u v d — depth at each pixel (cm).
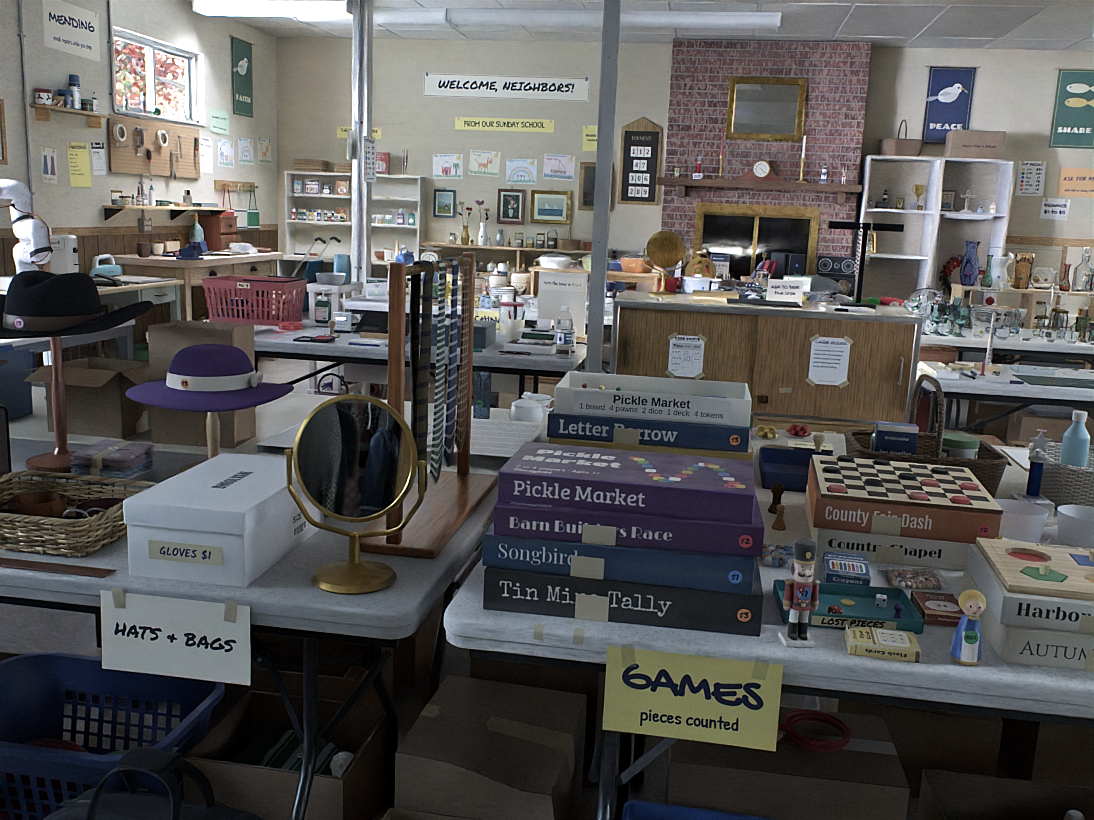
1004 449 267.5
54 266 587.5
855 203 829.6
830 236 837.9
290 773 199.3
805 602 138.1
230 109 839.1
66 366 246.3
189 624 149.9
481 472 222.7
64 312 199.8
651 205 884.1
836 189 815.3
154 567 153.3
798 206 837.0
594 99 876.7
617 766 243.6
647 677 139.5
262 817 202.4
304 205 937.0
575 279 452.8
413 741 197.5
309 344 409.7
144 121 712.4
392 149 914.2
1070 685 130.8
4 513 159.0
